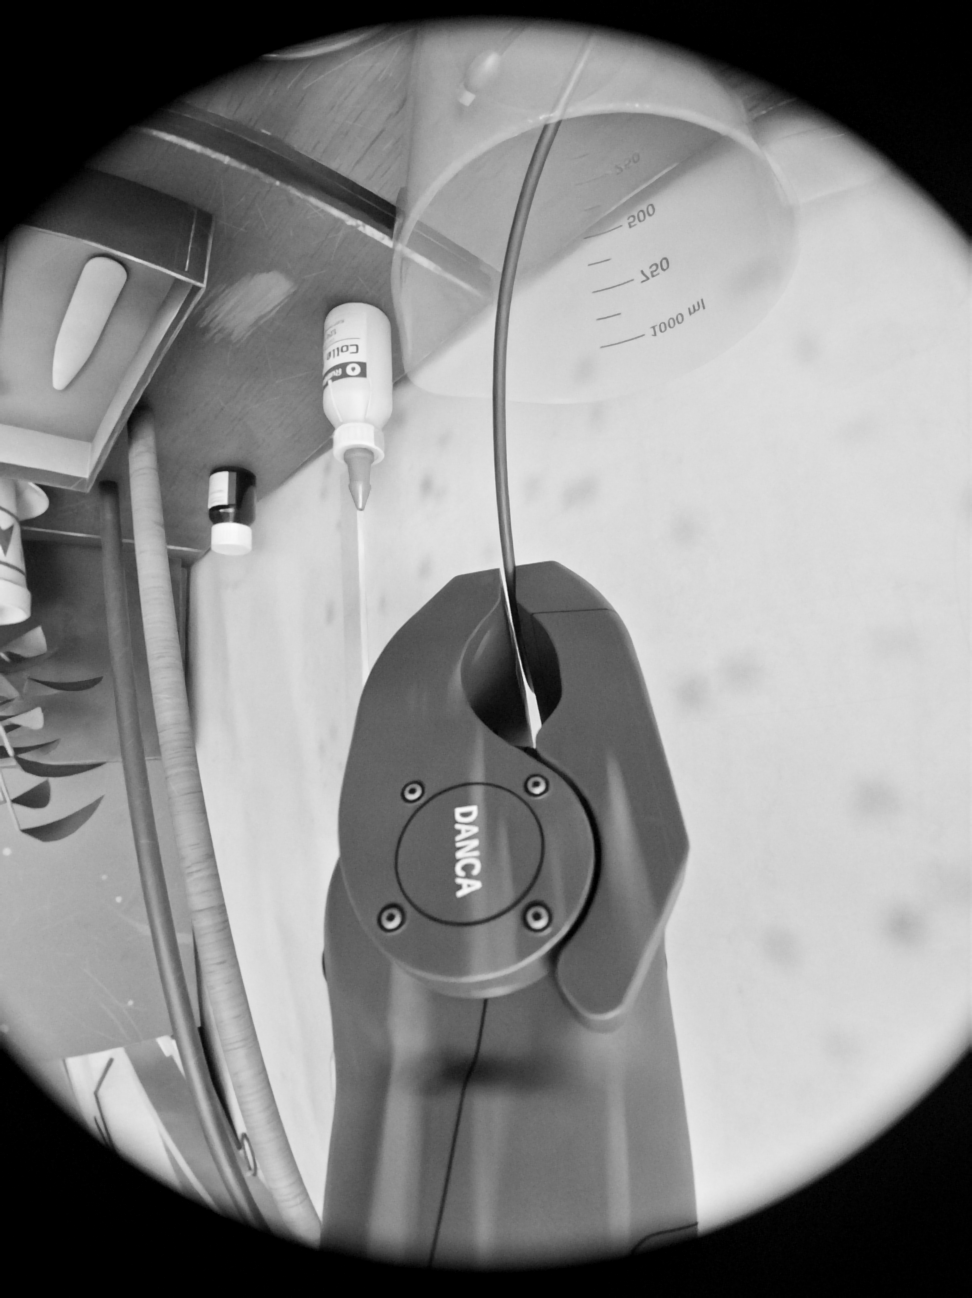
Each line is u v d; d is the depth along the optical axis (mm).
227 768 721
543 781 99
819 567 216
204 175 230
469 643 134
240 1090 281
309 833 534
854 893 198
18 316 292
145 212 227
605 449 297
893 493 196
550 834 91
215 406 430
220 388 407
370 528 475
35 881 640
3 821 628
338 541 517
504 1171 65
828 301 213
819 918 207
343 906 100
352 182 288
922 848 183
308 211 262
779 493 229
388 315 348
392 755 110
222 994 296
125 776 458
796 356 224
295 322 345
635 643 278
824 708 212
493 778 102
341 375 324
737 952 230
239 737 690
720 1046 231
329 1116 495
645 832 88
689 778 253
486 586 159
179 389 402
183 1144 711
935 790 181
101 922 686
